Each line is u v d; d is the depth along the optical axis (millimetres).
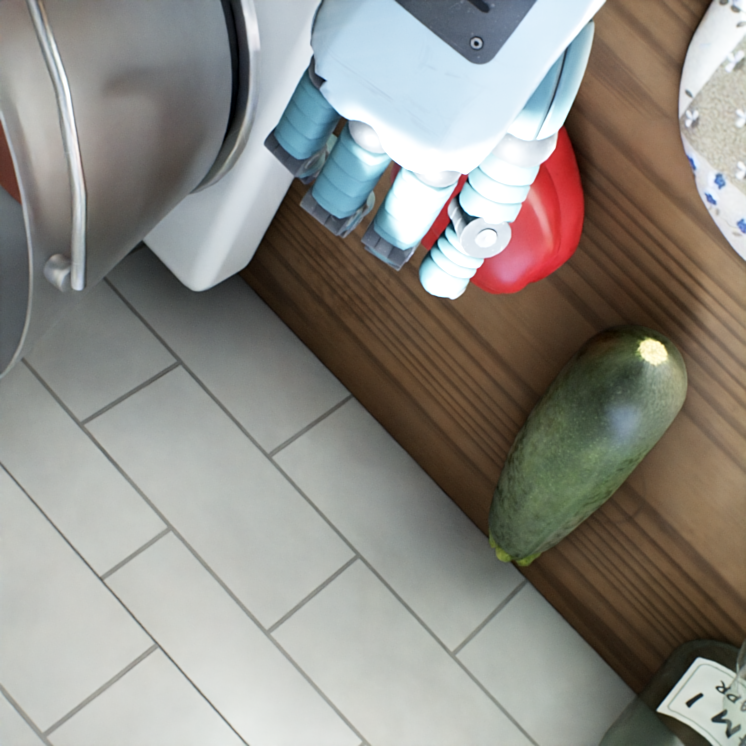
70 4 475
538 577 730
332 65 303
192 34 539
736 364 571
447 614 702
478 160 309
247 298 765
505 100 295
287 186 671
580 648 725
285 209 717
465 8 280
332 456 728
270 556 677
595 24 533
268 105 594
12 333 600
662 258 569
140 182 533
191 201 666
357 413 751
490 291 570
